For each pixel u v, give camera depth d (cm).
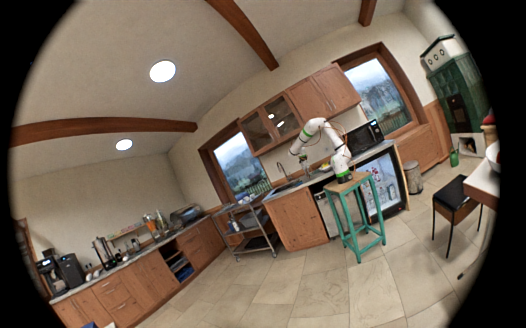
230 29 112.3
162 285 154.4
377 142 126.6
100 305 59.9
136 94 130.5
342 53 152.0
